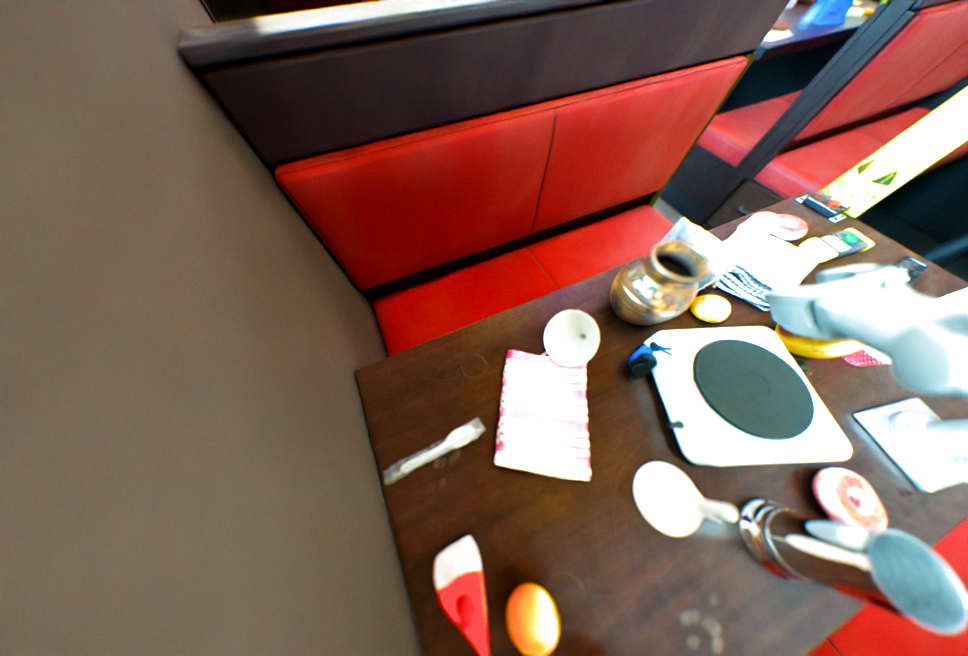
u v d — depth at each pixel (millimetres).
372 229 636
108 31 236
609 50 548
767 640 305
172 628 118
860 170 936
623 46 553
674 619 315
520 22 452
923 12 851
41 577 92
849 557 255
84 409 120
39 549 94
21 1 171
